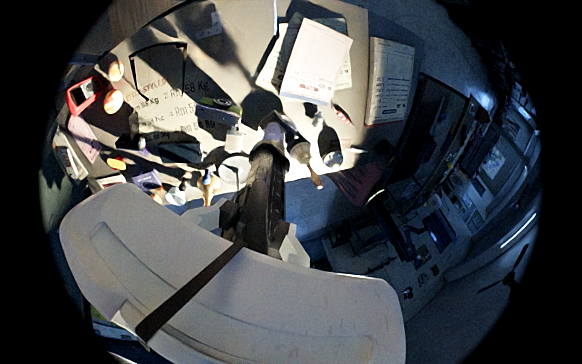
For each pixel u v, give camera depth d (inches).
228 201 4.59
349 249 131.28
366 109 18.33
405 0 19.31
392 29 10.21
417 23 26.86
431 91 45.55
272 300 1.99
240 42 10.00
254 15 8.30
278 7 8.11
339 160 21.37
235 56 10.87
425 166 112.69
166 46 7.43
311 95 15.08
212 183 19.78
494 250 35.43
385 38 11.27
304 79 13.63
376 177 33.21
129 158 13.15
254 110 15.48
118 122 9.58
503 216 53.60
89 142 7.79
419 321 57.22
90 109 5.83
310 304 2.07
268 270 2.53
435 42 32.26
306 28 9.73
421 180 126.30
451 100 61.47
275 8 8.15
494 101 73.81
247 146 18.39
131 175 14.79
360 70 14.41
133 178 14.52
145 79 8.57
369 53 12.83
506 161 99.60
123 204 2.13
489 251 40.92
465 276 59.91
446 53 35.71
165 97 10.95
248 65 11.89
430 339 27.37
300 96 14.88
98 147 9.21
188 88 11.42
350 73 14.40
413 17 25.01
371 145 23.87
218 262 2.12
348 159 24.79
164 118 12.38
